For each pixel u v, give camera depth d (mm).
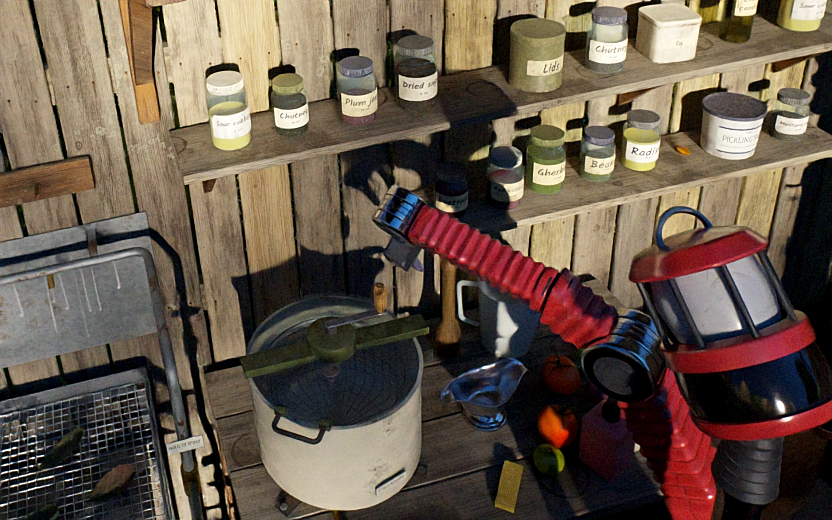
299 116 1676
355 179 1958
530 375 1939
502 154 1848
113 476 1745
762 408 880
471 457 1760
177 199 1877
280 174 1909
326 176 1936
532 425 1815
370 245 2050
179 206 1886
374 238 2043
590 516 1629
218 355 2095
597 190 1907
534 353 1998
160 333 1537
